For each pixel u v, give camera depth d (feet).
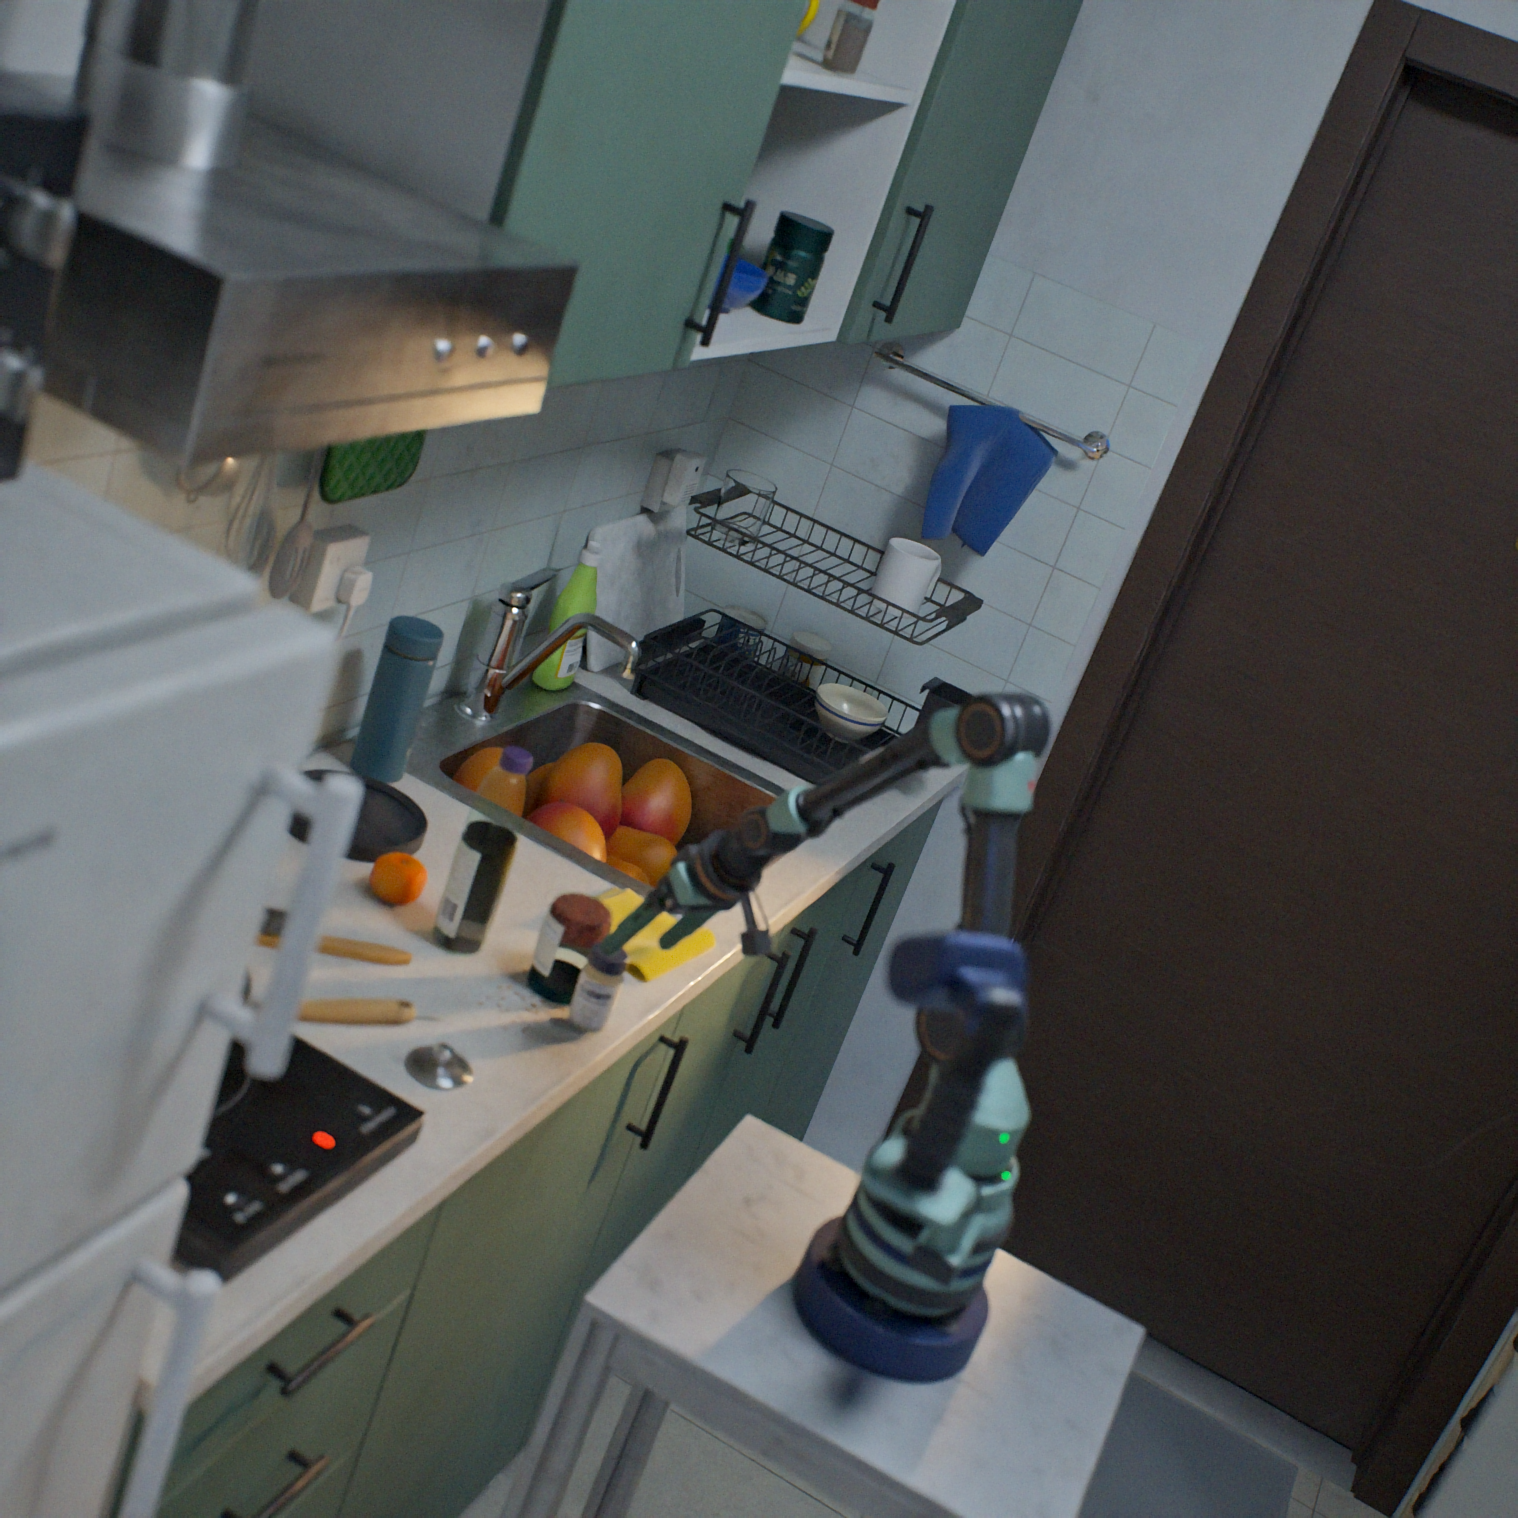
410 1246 6.177
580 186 5.934
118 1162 4.122
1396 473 9.799
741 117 6.708
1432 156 9.400
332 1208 5.723
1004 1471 5.570
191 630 3.737
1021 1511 5.447
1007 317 10.030
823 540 10.146
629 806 9.239
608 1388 9.591
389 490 7.590
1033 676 10.421
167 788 3.644
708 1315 5.741
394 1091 6.322
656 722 9.710
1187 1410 10.942
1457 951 10.231
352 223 4.911
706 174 6.665
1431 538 9.806
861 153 8.429
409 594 8.431
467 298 4.973
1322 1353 11.043
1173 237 9.635
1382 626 9.997
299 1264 5.470
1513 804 9.950
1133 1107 11.141
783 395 10.600
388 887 7.271
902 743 5.834
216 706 3.668
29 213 3.535
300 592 7.549
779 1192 6.404
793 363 10.535
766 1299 5.895
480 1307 7.167
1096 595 10.187
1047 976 11.158
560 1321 8.318
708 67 6.327
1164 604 10.070
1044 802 10.530
